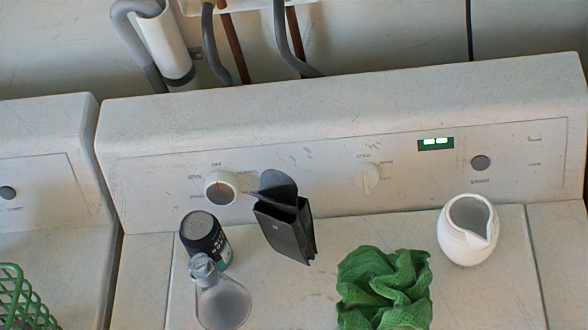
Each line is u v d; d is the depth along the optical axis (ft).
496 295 3.320
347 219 3.660
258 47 4.117
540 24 3.963
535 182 3.536
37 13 3.920
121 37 3.820
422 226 3.572
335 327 3.357
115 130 3.610
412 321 3.108
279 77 4.316
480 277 3.380
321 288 3.476
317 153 3.510
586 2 3.835
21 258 3.904
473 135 3.402
